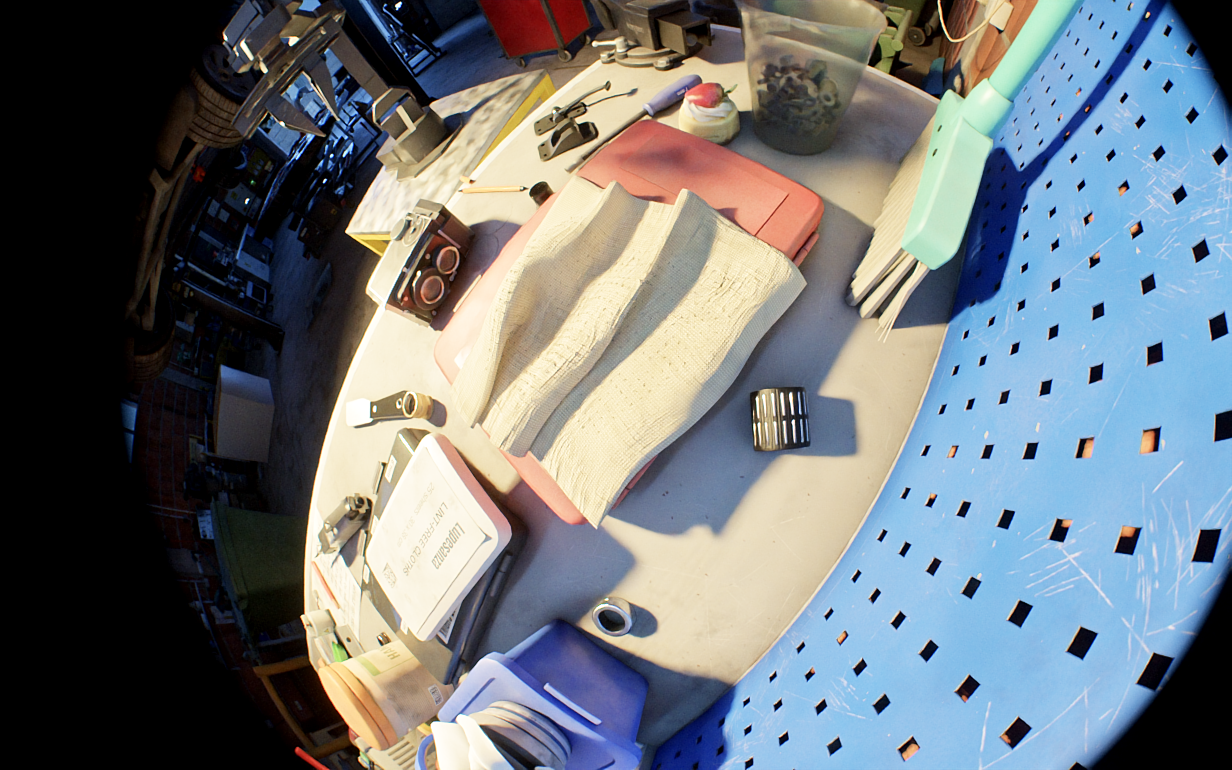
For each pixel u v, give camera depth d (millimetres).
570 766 96
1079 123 99
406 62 2576
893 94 392
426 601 174
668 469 275
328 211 1684
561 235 242
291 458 1283
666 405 224
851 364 285
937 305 291
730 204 273
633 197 274
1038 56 74
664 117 401
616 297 234
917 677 77
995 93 121
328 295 1662
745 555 247
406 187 490
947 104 200
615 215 265
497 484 283
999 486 117
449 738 59
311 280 1805
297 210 1479
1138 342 52
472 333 264
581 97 411
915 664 85
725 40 466
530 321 256
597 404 231
